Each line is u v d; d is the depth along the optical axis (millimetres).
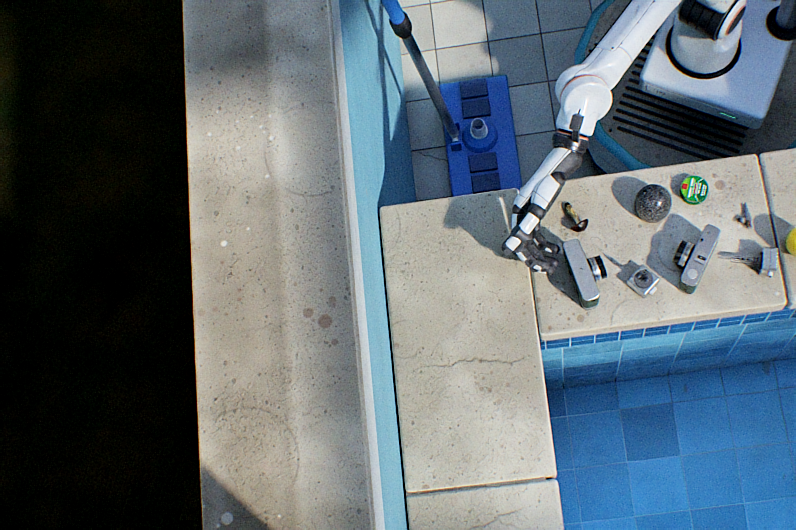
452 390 2048
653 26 1973
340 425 1660
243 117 1833
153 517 2932
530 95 3121
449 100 3115
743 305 2015
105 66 3357
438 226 2144
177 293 3107
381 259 2149
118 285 3141
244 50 1870
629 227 2089
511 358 2049
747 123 2542
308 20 1868
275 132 1816
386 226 2160
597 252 2084
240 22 1887
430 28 3228
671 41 2543
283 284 1738
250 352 1714
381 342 1992
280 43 1863
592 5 3175
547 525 1953
